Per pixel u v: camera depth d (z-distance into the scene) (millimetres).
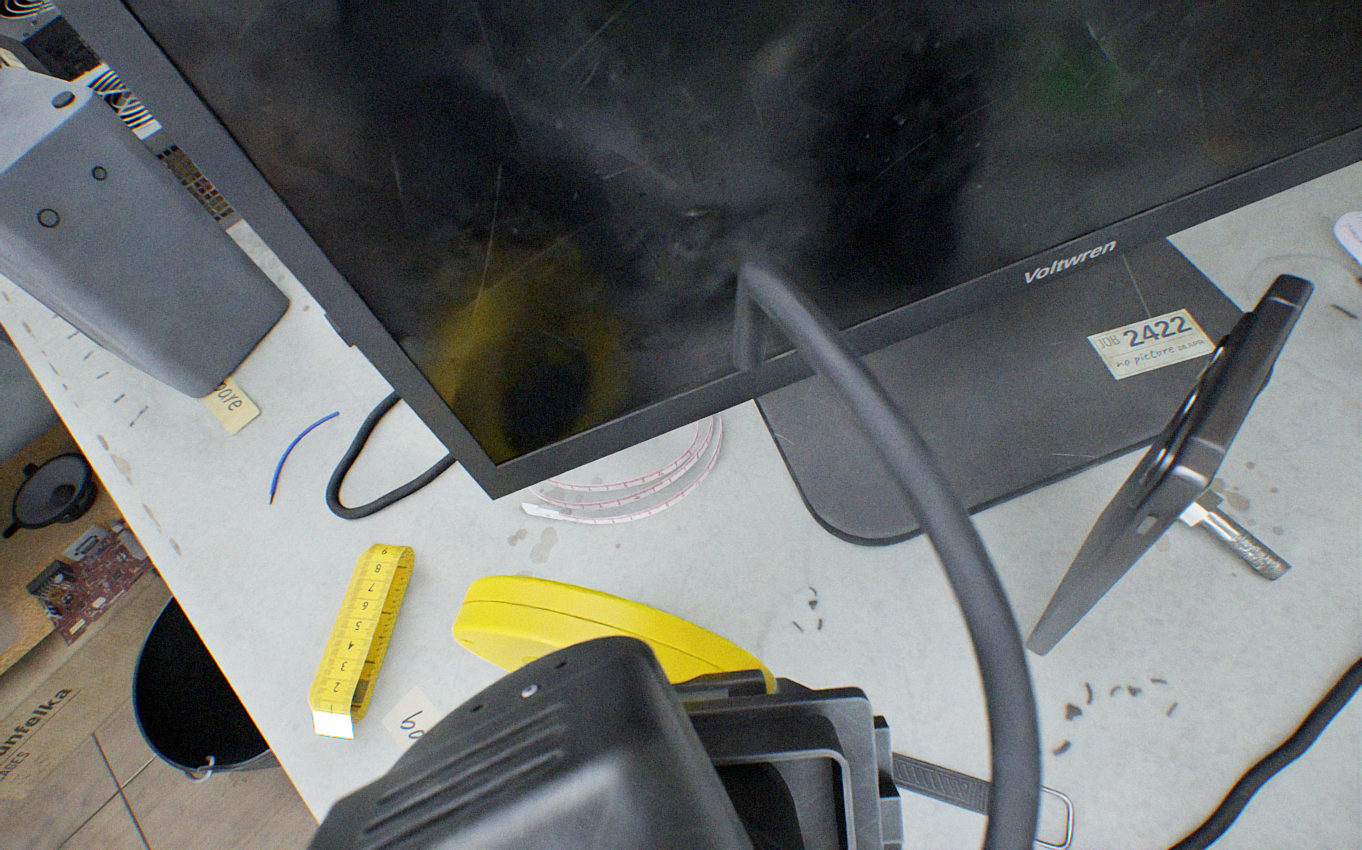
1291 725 289
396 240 190
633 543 383
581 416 274
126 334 439
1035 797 91
